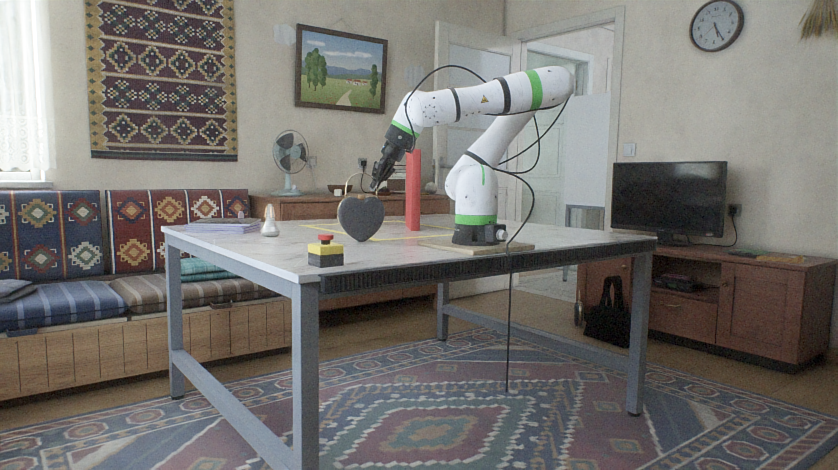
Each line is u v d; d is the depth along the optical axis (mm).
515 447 2027
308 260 1457
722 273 3011
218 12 3293
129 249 2969
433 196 3820
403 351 3086
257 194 3558
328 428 2156
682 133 3585
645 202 3560
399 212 3674
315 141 3767
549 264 1804
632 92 3840
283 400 2408
